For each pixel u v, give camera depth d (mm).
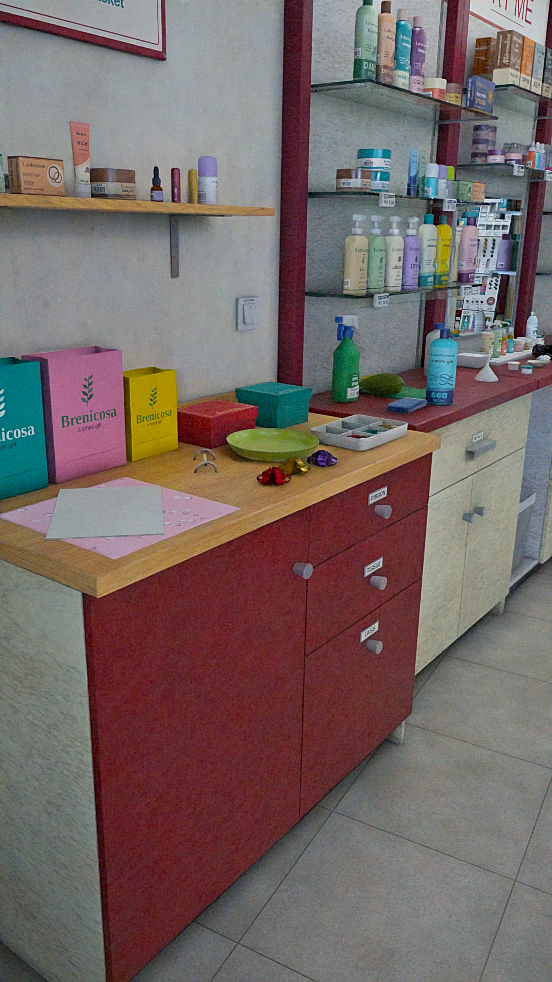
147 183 1781
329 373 2485
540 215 3511
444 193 2447
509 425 2669
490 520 2706
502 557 2880
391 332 2743
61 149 1588
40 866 1447
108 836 1306
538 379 2771
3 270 1540
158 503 1440
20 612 1285
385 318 2692
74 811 1331
